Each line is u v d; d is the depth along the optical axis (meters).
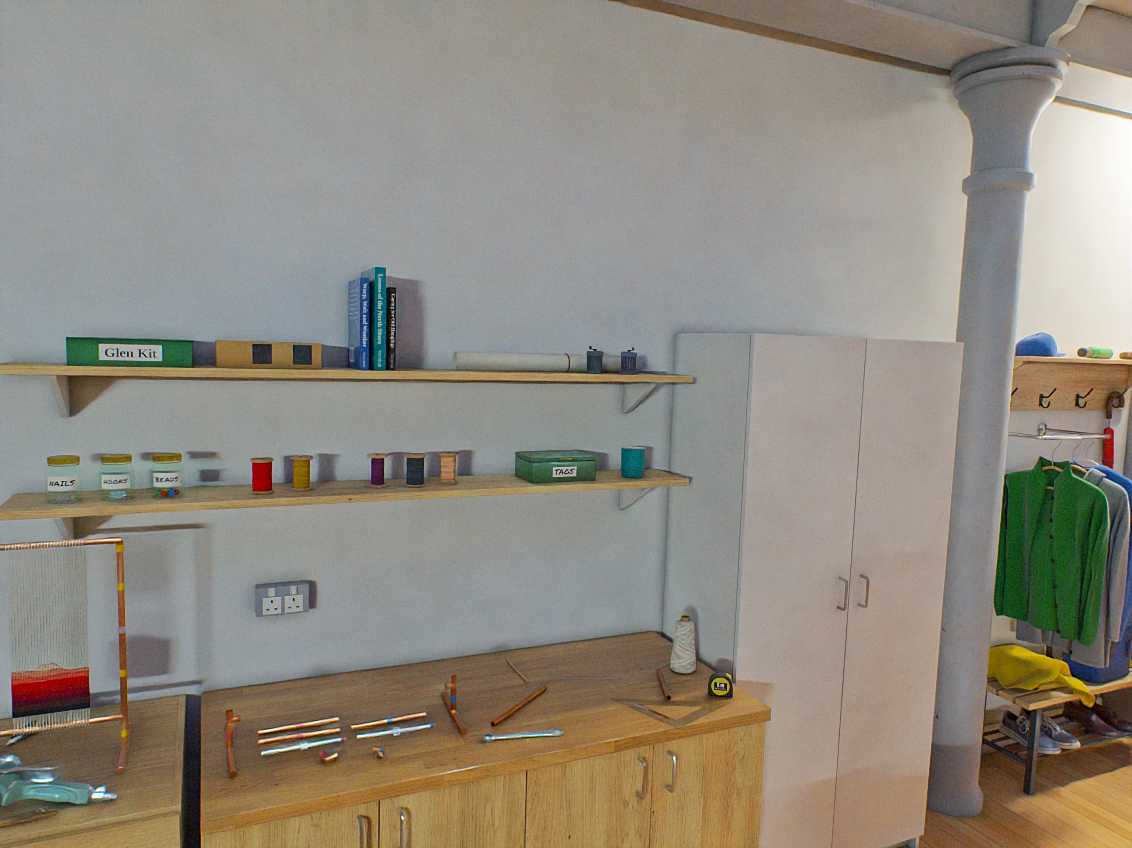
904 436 2.734
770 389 2.479
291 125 2.254
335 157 2.311
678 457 2.832
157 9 2.091
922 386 2.744
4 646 2.103
